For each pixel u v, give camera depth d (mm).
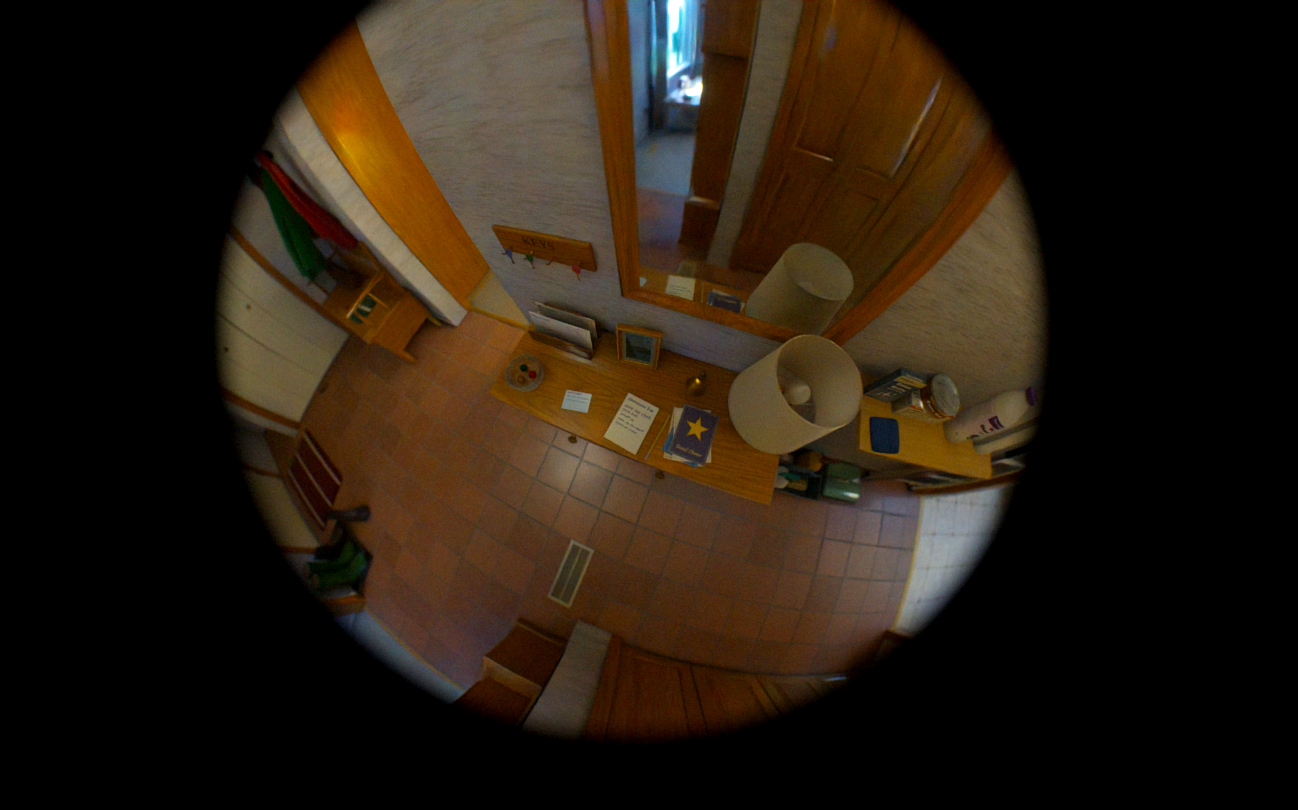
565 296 809
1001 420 289
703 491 1264
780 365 616
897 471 981
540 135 370
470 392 1593
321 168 711
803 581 973
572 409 771
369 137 908
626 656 788
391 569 1004
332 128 669
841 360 440
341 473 1279
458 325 1868
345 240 1062
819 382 532
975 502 923
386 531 1124
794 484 1206
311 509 1095
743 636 864
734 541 1126
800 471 1163
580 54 250
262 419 1071
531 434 1452
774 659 763
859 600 848
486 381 1630
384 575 975
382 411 1527
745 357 721
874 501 1122
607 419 753
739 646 836
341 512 1043
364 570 953
